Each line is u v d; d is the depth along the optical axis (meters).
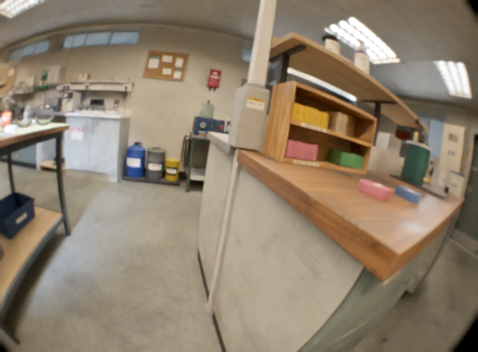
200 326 0.770
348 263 0.213
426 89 1.961
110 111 2.264
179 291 1.000
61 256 0.882
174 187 2.711
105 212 1.642
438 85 1.545
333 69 0.680
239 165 0.708
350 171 0.649
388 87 2.906
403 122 1.035
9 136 0.416
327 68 0.693
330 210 0.248
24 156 1.820
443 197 0.471
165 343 0.608
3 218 0.611
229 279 0.658
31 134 0.591
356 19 1.394
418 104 2.618
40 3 0.813
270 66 3.211
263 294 0.414
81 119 2.051
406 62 1.656
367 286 0.175
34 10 0.872
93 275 0.878
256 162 0.512
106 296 0.770
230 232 0.710
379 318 0.363
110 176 2.367
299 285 0.301
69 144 2.071
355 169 0.656
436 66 1.181
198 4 1.894
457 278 0.644
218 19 2.311
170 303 0.887
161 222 1.756
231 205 0.740
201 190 2.796
